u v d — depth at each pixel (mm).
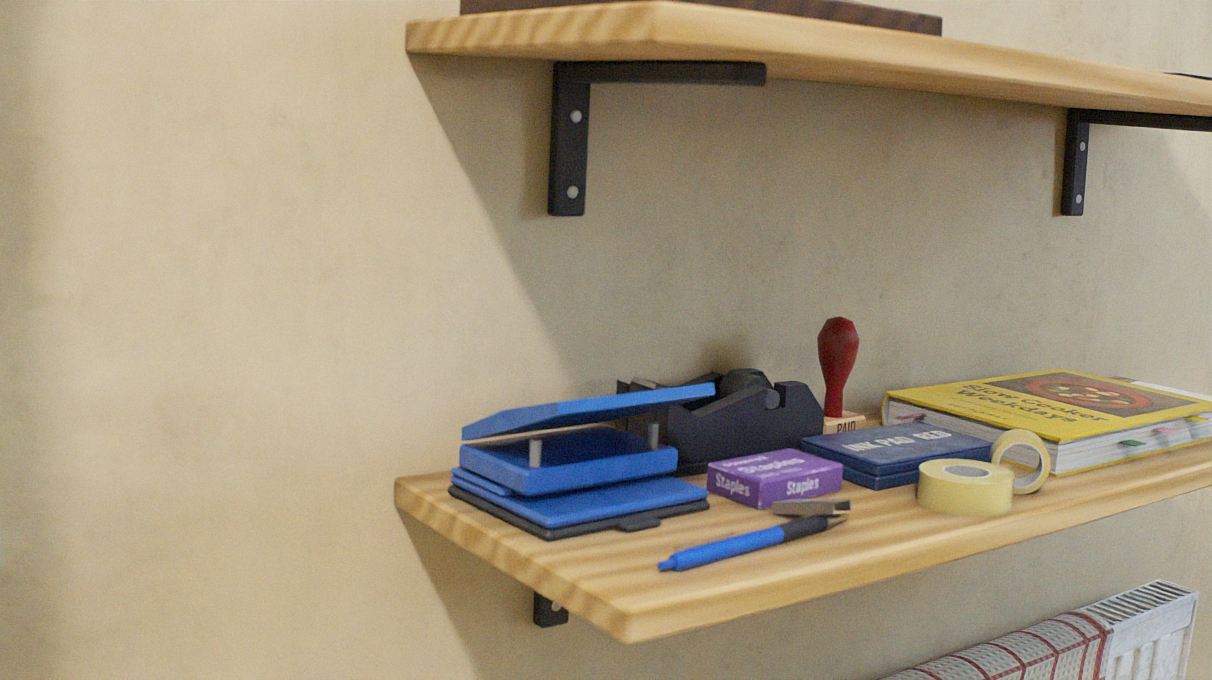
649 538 673
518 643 832
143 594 679
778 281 915
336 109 704
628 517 691
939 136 991
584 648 864
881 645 1046
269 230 693
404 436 761
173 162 655
